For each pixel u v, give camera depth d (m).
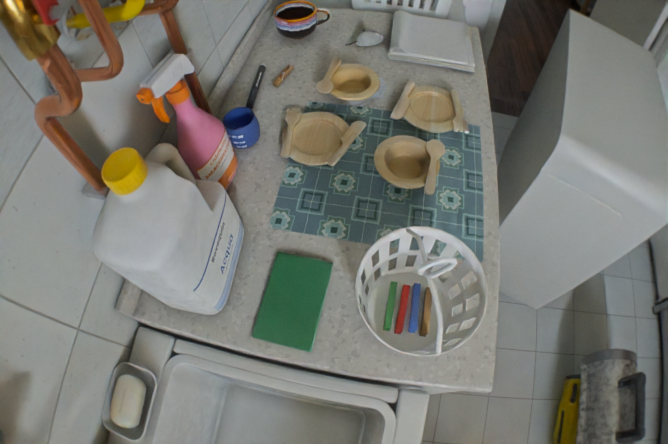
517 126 1.505
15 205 0.303
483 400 1.221
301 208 0.608
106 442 0.481
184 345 0.550
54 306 0.377
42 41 0.190
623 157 0.659
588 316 1.325
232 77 0.755
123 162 0.332
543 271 1.087
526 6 2.487
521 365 1.267
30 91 0.292
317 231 0.587
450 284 0.500
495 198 0.599
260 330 0.511
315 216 0.600
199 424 0.641
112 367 0.507
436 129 0.658
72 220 0.399
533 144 0.980
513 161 1.259
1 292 0.291
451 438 1.167
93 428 0.451
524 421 1.162
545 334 1.314
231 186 0.638
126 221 0.348
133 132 0.495
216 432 0.715
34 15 0.173
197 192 0.399
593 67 0.810
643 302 1.316
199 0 0.574
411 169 0.625
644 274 1.379
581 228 0.832
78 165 0.354
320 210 0.604
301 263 0.555
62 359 0.391
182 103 0.460
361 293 0.464
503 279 1.272
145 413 0.492
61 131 0.313
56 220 0.371
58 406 0.377
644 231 0.696
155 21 0.474
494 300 0.517
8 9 0.154
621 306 1.324
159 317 0.533
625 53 0.858
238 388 0.763
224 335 0.517
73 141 0.336
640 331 1.256
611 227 0.759
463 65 0.743
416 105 0.699
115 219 0.350
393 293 0.516
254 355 0.556
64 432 0.383
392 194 0.611
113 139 0.453
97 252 0.355
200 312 0.514
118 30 0.402
